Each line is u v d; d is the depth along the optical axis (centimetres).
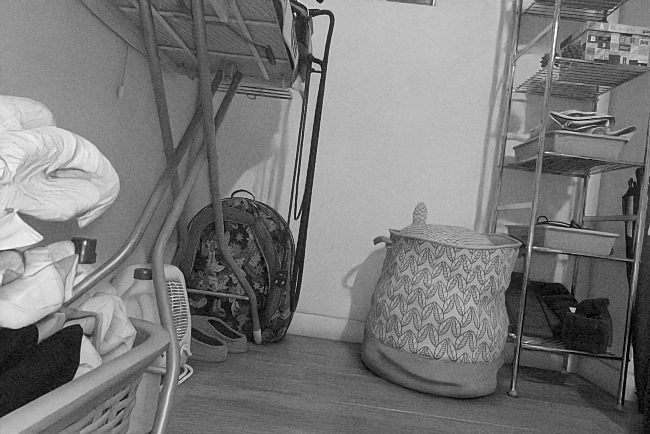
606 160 117.3
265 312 134.1
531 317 131.2
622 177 138.2
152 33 80.9
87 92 90.1
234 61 117.9
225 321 136.8
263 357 122.7
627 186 135.3
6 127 33.7
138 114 113.1
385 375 116.2
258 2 83.4
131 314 76.1
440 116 152.6
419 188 152.1
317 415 90.3
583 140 118.8
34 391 26.4
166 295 72.5
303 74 124.7
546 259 149.9
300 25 112.0
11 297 27.5
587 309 123.0
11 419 23.1
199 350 113.6
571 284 145.2
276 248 136.4
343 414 92.4
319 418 89.1
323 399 98.9
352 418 91.0
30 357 27.8
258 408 90.1
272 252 134.5
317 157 153.8
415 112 152.9
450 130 152.3
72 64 84.2
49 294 30.1
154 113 122.4
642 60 120.5
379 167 152.9
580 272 149.3
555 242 128.4
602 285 141.4
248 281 136.1
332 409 94.2
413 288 114.8
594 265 147.1
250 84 131.9
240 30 97.3
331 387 106.7
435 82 152.9
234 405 90.1
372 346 120.1
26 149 28.6
